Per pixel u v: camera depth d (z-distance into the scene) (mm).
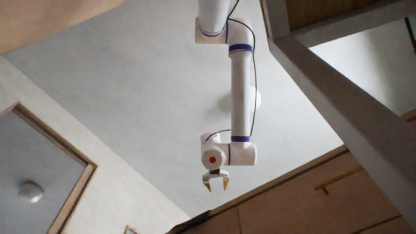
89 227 2090
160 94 2481
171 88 2449
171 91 2465
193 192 3175
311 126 2679
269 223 700
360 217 568
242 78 1096
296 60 338
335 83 259
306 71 302
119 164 2796
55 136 2388
